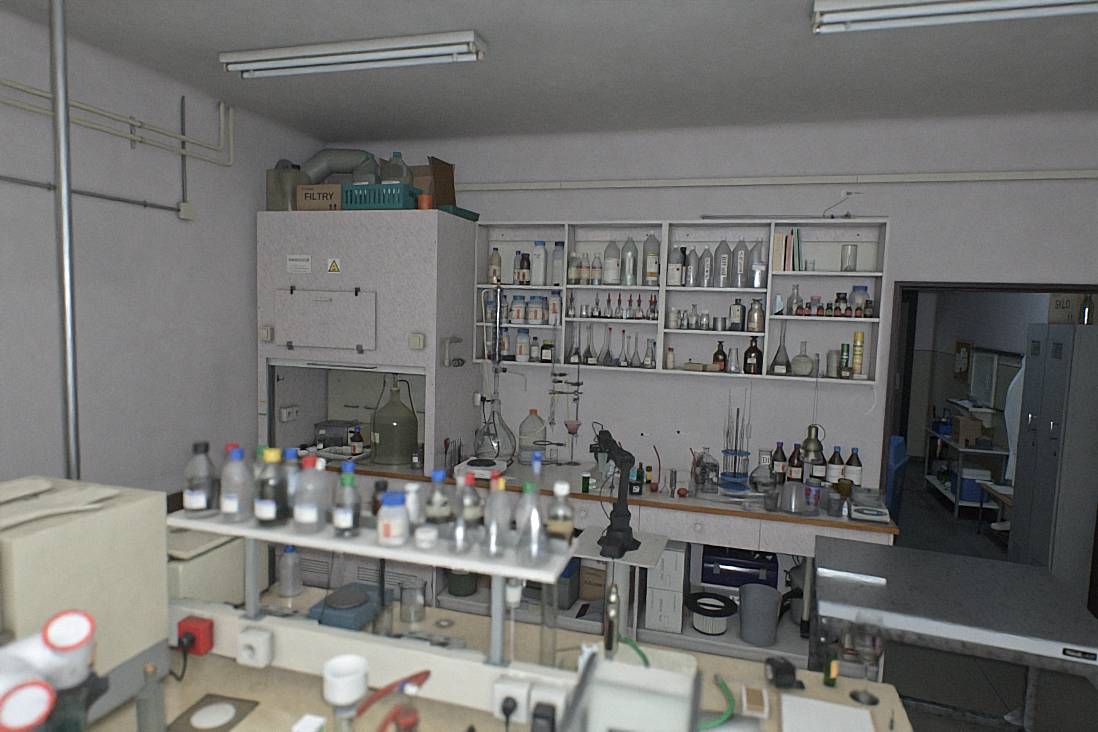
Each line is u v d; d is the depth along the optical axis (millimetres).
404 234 3734
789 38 2614
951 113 3507
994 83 3043
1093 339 3919
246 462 4094
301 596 2226
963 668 3429
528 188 4268
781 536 3300
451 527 1541
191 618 1734
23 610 1352
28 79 2739
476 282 4223
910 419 8348
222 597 2039
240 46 2873
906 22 2306
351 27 2637
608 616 1888
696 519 3410
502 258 4369
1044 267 3535
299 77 3252
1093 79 2955
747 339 3983
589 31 2606
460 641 1887
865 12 2254
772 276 3917
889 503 4949
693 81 3138
